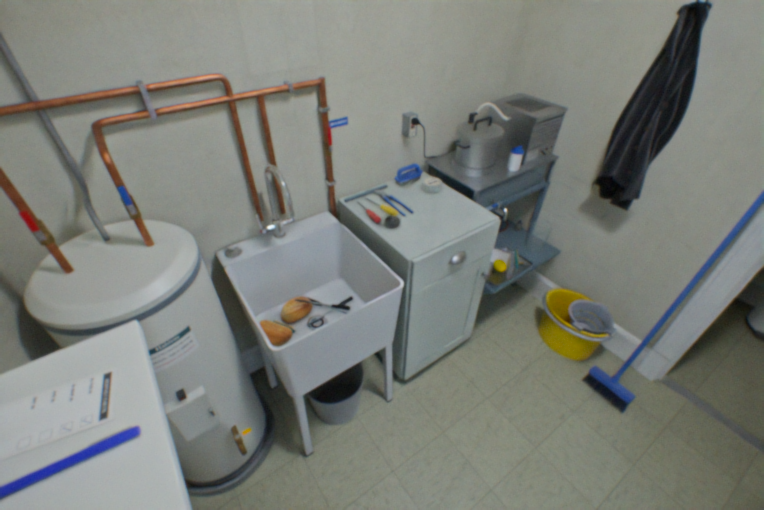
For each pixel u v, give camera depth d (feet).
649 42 4.914
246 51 3.980
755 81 4.251
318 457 5.650
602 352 7.096
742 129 4.490
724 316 7.780
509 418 6.116
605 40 5.318
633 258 6.153
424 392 6.462
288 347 3.823
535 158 6.281
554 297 7.256
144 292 3.147
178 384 3.806
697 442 5.833
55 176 3.607
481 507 5.159
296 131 4.800
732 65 4.356
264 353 5.867
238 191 4.781
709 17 4.364
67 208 3.805
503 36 5.982
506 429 5.979
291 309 5.201
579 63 5.716
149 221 3.876
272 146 4.583
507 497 5.252
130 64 3.482
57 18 3.056
